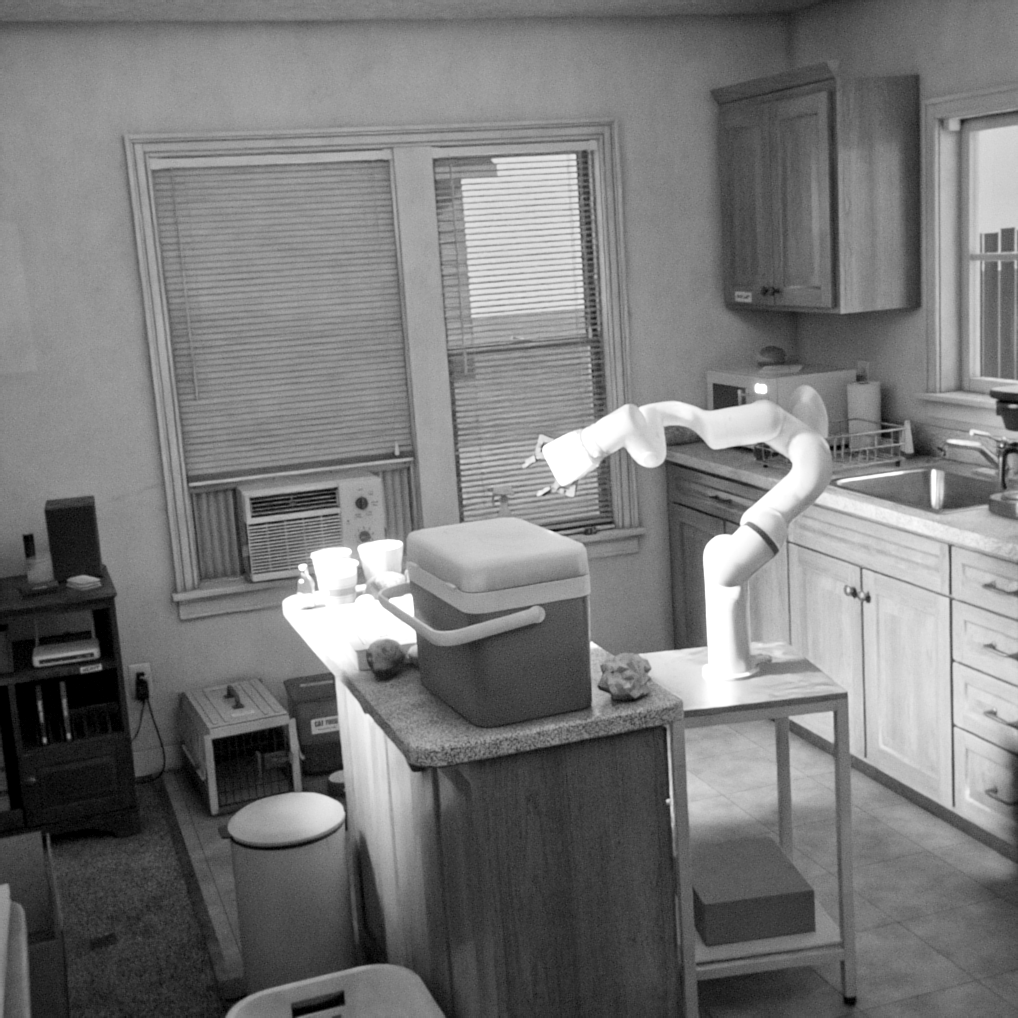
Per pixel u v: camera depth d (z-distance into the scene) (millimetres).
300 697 4782
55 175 4574
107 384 4722
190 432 4860
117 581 4828
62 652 4365
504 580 2422
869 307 4739
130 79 4607
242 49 4708
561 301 5230
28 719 4455
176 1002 3456
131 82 4609
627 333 5295
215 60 4685
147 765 4945
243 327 4865
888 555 4092
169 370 4773
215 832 4425
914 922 3589
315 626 3192
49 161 4562
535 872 2505
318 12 4605
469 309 5142
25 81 4506
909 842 4036
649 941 2606
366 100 4868
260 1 4337
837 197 4644
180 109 4671
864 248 4698
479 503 5245
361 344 5010
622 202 5237
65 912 3969
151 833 4460
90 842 4423
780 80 4838
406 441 5120
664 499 5479
